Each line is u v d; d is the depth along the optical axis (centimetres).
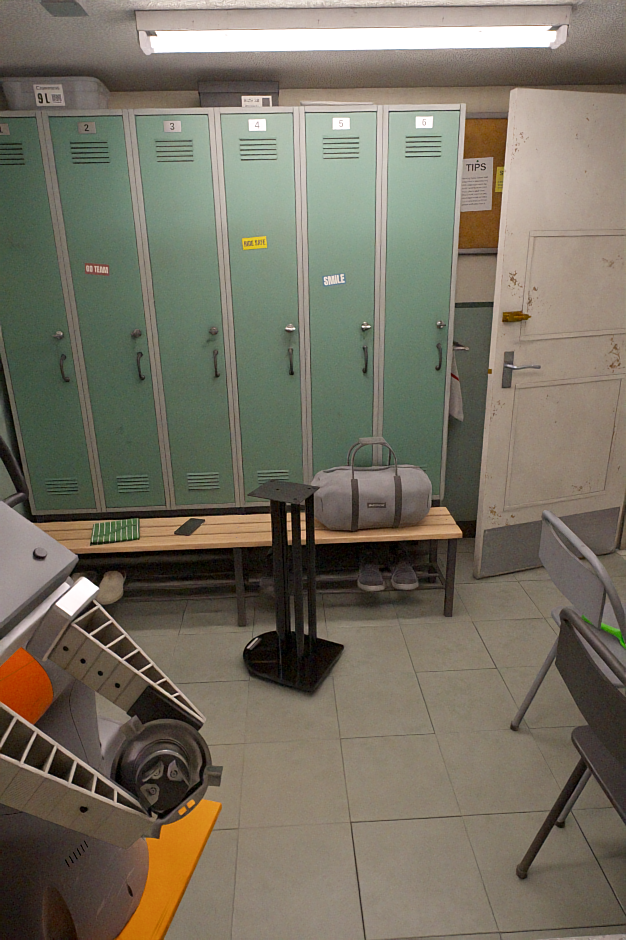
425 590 277.8
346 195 225.9
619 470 289.9
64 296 233.4
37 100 219.9
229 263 232.3
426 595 273.7
